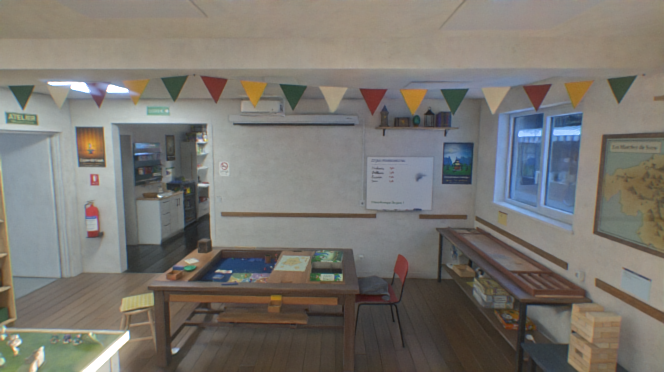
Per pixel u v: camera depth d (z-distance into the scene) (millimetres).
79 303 4084
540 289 2613
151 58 2028
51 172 4678
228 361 3016
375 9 1566
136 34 1948
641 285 2169
